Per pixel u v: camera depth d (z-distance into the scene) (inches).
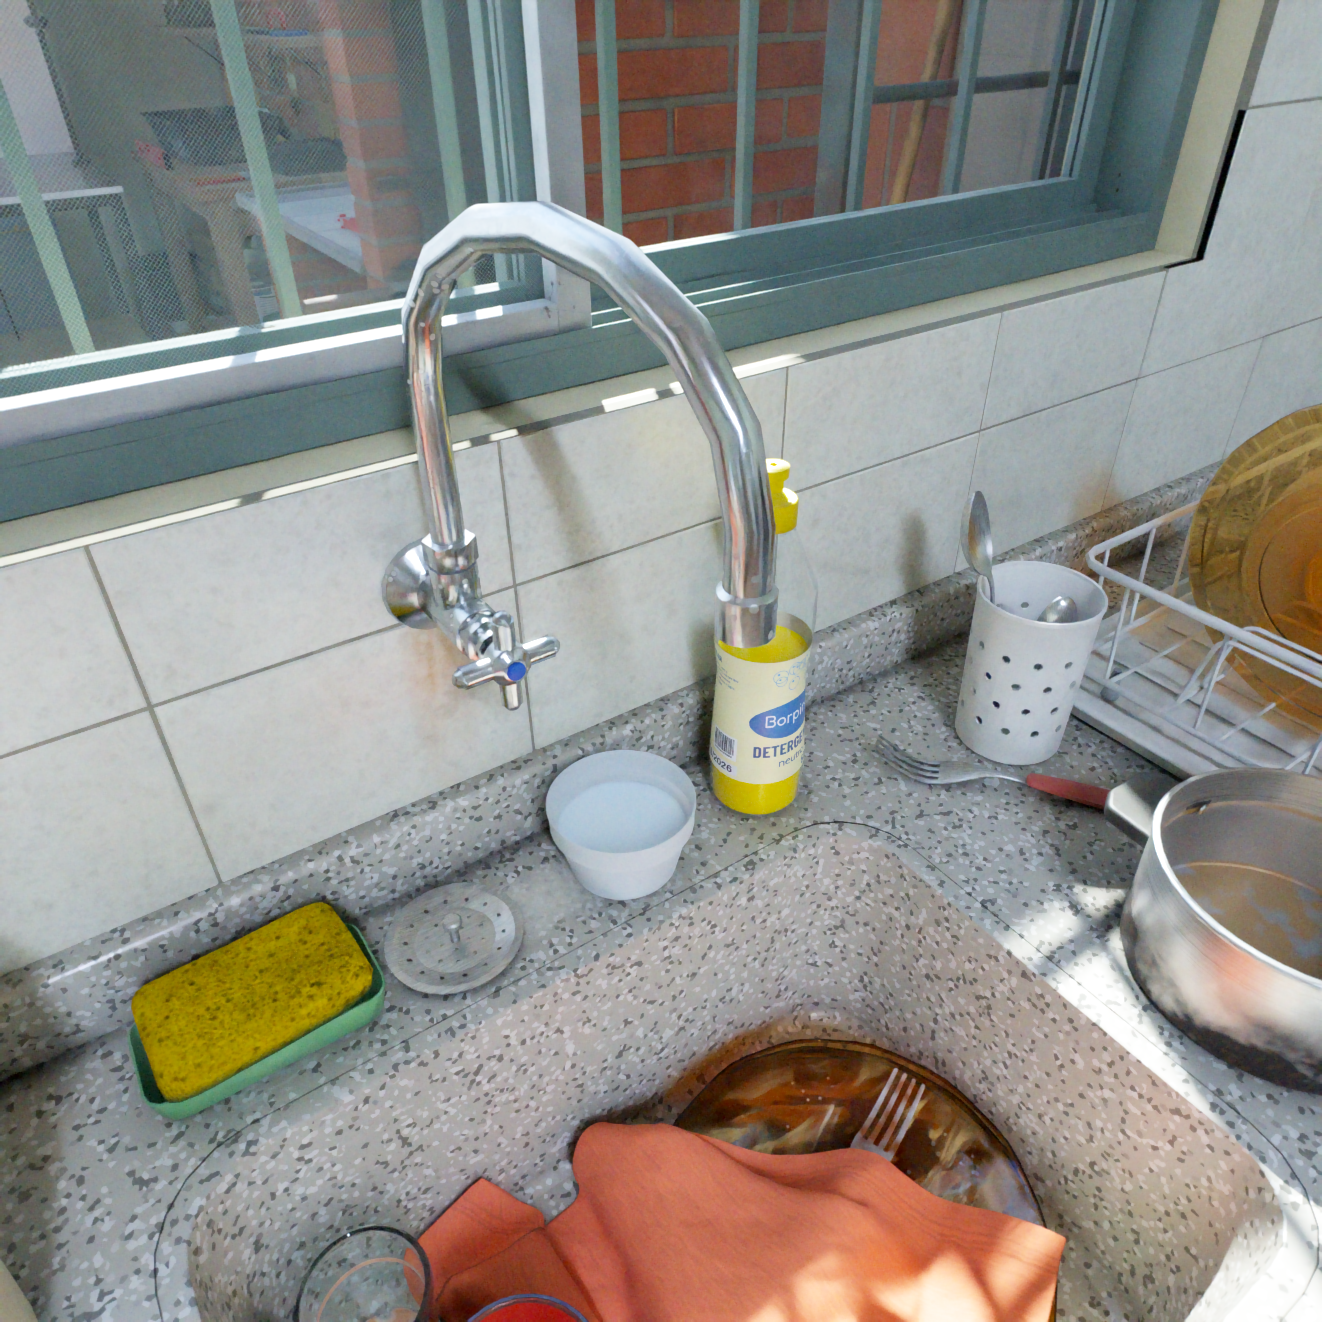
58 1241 17.46
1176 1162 19.95
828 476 26.43
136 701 18.46
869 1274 20.96
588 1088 24.02
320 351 19.16
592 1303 21.87
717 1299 19.93
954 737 28.58
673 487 23.48
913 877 24.46
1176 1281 20.32
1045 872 24.25
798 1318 19.80
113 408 17.59
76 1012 20.18
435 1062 20.68
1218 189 30.63
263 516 18.13
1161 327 32.14
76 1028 20.37
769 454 24.76
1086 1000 21.22
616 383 22.89
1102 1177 21.72
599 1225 23.10
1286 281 35.32
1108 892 23.69
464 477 20.13
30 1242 17.45
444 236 14.21
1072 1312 21.85
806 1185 22.58
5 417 16.72
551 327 21.74
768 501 11.88
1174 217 32.01
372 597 20.26
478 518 20.80
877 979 26.72
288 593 19.15
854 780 27.12
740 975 25.82
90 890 19.80
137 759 19.04
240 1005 19.33
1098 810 26.01
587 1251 22.86
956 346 26.84
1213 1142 19.10
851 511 27.67
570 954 22.43
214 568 18.08
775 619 12.77
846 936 26.85
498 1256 22.07
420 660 21.69
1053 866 24.41
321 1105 19.50
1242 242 32.46
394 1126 20.74
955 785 26.89
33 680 17.21
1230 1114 19.06
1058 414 31.18
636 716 26.15
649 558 24.13
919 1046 25.93
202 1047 18.58
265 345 19.50
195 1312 16.49
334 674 20.61
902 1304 20.85
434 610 19.60
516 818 24.88
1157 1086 19.88
